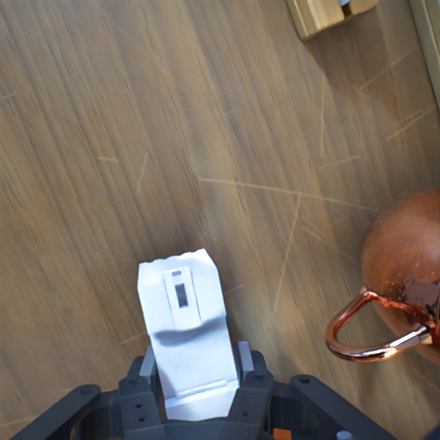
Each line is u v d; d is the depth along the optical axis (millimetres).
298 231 272
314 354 288
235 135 255
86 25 231
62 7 228
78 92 236
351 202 275
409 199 236
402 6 260
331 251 278
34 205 242
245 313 275
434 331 193
